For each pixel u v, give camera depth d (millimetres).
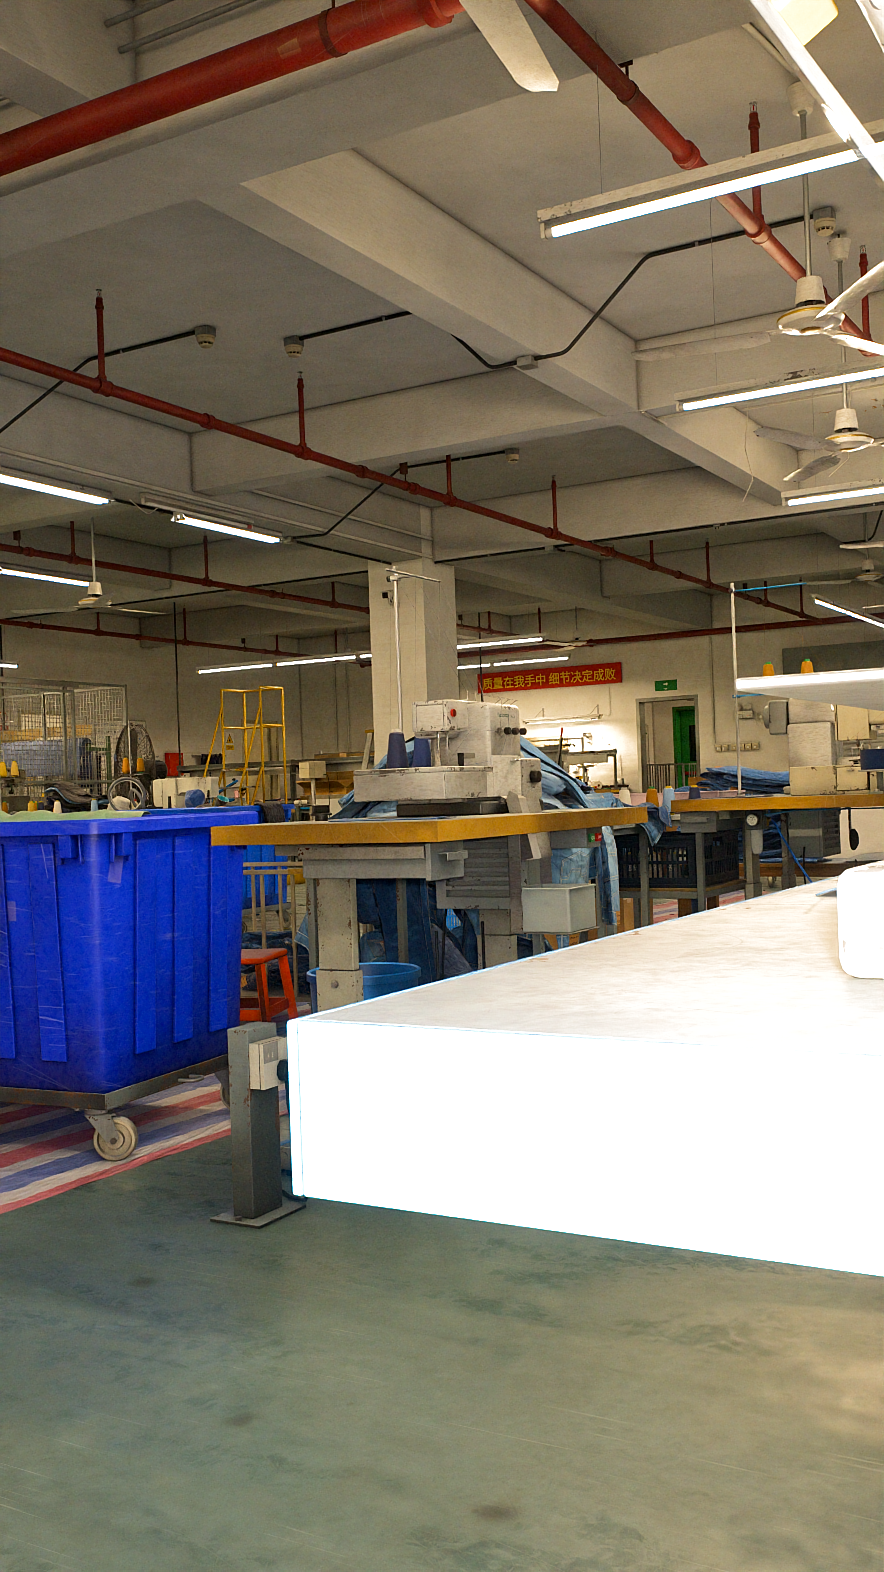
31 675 18362
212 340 7946
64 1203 2879
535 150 5906
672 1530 1530
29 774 16274
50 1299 2319
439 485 12246
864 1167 255
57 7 4395
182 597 14923
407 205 6203
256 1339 2115
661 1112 274
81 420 9275
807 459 11398
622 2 3917
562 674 21041
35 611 11189
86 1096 3175
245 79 4027
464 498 12823
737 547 15727
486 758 3335
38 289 7282
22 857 3227
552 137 5794
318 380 9043
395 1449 1743
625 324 8166
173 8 4611
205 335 7917
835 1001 318
